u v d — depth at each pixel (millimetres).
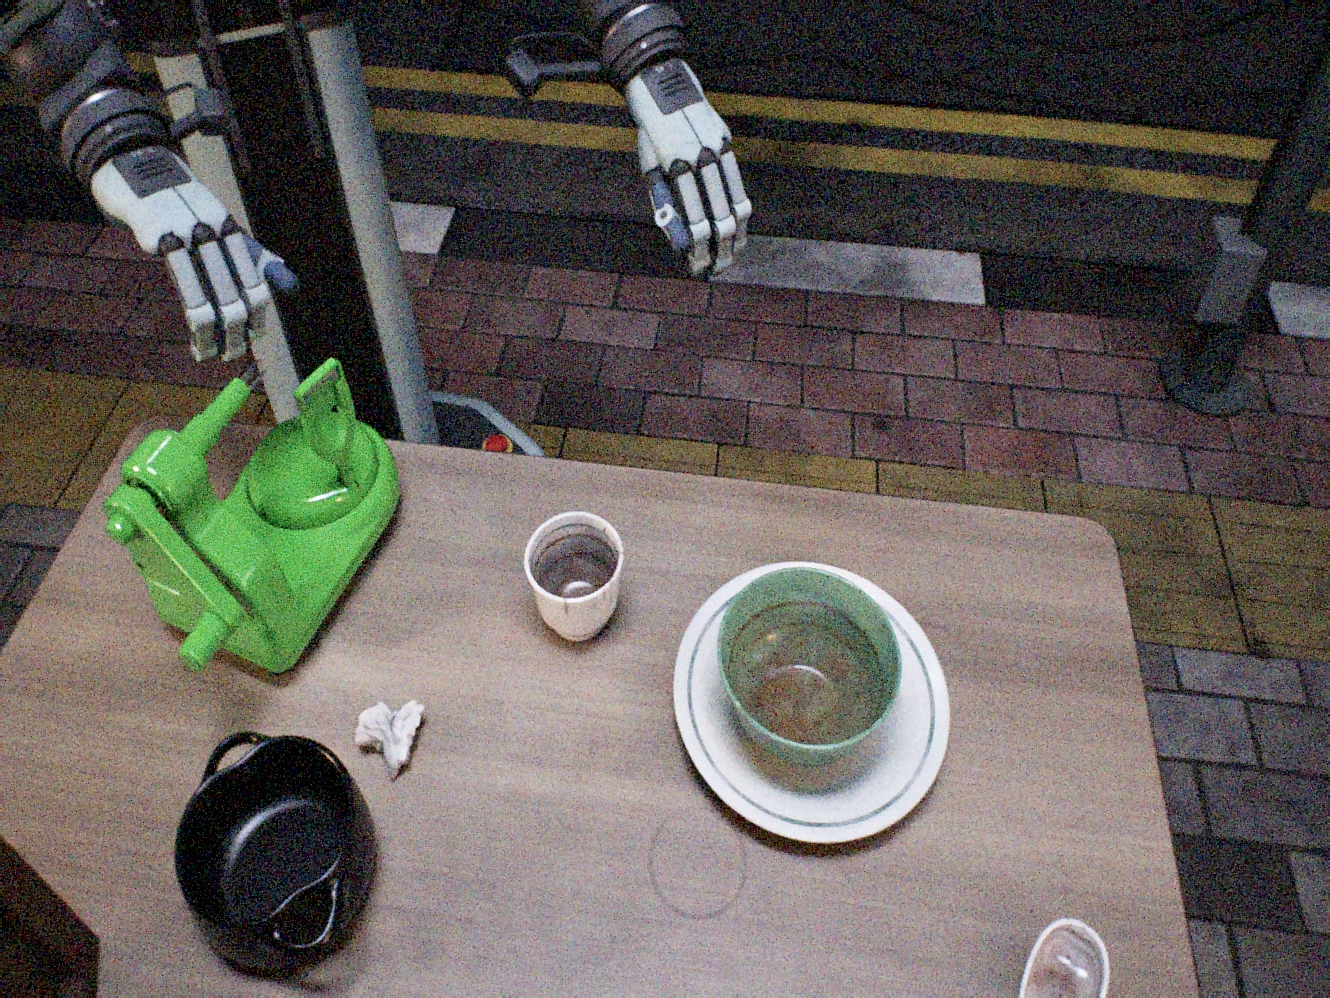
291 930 527
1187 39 2781
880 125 2507
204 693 660
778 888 583
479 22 2829
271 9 1008
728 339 2029
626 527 745
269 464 698
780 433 1871
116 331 2047
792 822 587
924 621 695
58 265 2181
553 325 2057
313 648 682
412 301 2100
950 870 589
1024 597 707
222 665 673
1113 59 2707
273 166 1105
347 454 679
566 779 624
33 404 1921
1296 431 1872
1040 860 593
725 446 1854
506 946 563
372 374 1321
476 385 1950
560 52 2726
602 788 620
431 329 2050
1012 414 1903
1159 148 2447
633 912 575
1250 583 1660
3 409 1908
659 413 1902
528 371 1975
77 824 605
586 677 667
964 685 664
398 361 1323
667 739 640
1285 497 1776
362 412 1355
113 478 775
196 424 593
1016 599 706
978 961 558
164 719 649
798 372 1970
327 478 691
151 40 990
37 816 607
